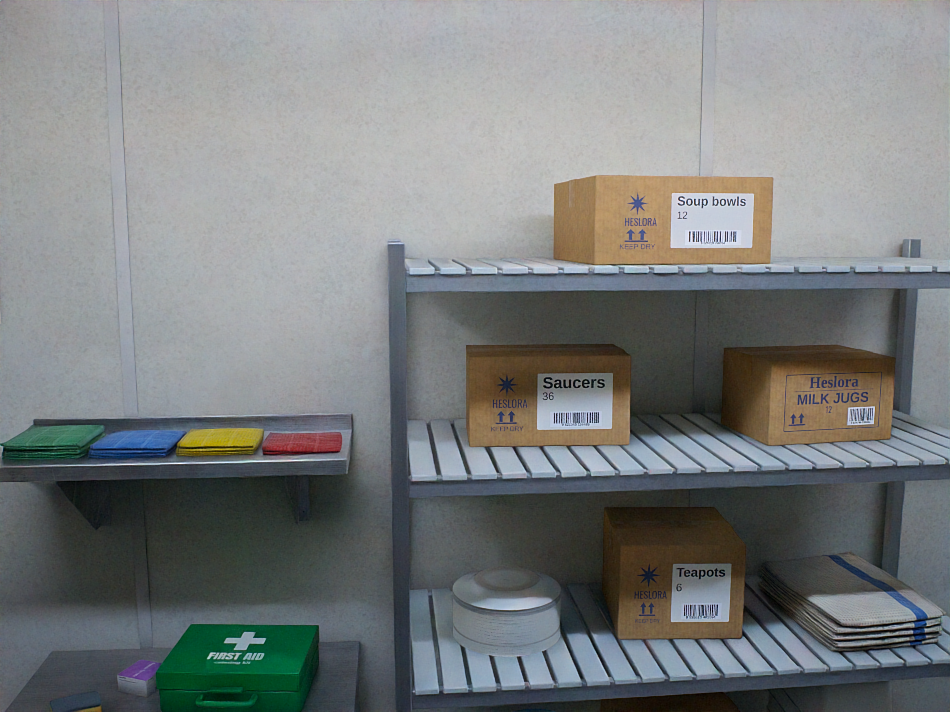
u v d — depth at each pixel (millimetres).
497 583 1726
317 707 1711
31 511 1891
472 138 1869
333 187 1856
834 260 1753
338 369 1910
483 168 1880
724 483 1548
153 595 1941
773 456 1615
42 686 1779
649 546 1701
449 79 1848
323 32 1811
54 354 1850
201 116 1811
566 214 1705
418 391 1933
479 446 1677
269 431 1902
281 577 1963
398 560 1505
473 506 1981
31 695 1743
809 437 1689
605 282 1478
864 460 1585
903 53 1930
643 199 1524
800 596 1787
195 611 1955
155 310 1857
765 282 1504
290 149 1837
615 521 1840
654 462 1564
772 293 1978
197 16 1783
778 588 1864
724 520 1842
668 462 1579
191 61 1794
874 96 1937
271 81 1815
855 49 1918
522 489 1514
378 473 1950
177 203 1831
